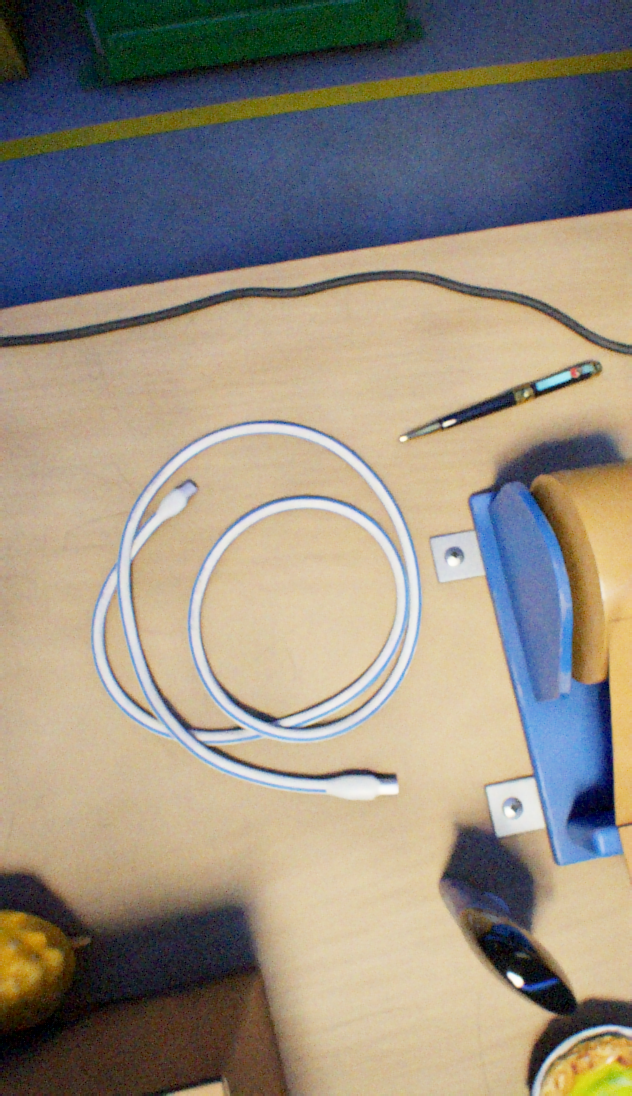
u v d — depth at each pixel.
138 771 0.445
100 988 0.418
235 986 0.391
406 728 0.452
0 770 0.445
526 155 1.556
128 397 0.500
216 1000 0.374
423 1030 0.414
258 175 1.541
